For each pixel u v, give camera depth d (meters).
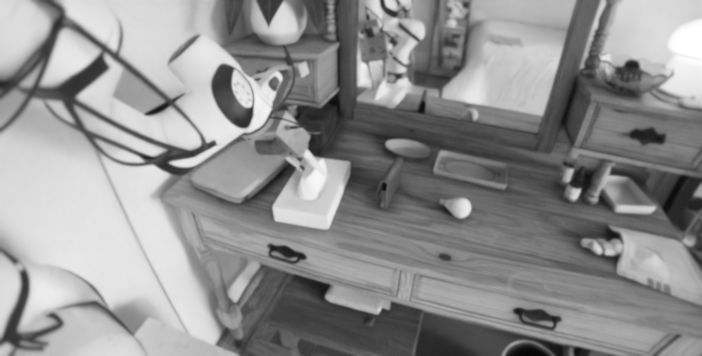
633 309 0.547
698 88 0.606
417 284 0.703
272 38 0.834
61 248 0.633
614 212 0.767
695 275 0.599
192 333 1.108
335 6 0.835
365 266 0.727
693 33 0.575
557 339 0.664
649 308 0.547
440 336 1.297
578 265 0.636
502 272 0.629
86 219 0.681
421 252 0.673
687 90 0.616
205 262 0.952
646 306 0.551
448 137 0.990
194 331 1.118
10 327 0.249
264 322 1.344
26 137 0.535
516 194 0.825
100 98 0.311
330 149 0.989
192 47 0.467
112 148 0.702
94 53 0.267
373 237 0.707
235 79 0.479
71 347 0.279
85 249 0.689
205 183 0.803
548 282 0.605
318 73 0.819
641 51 0.730
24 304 0.263
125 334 0.324
